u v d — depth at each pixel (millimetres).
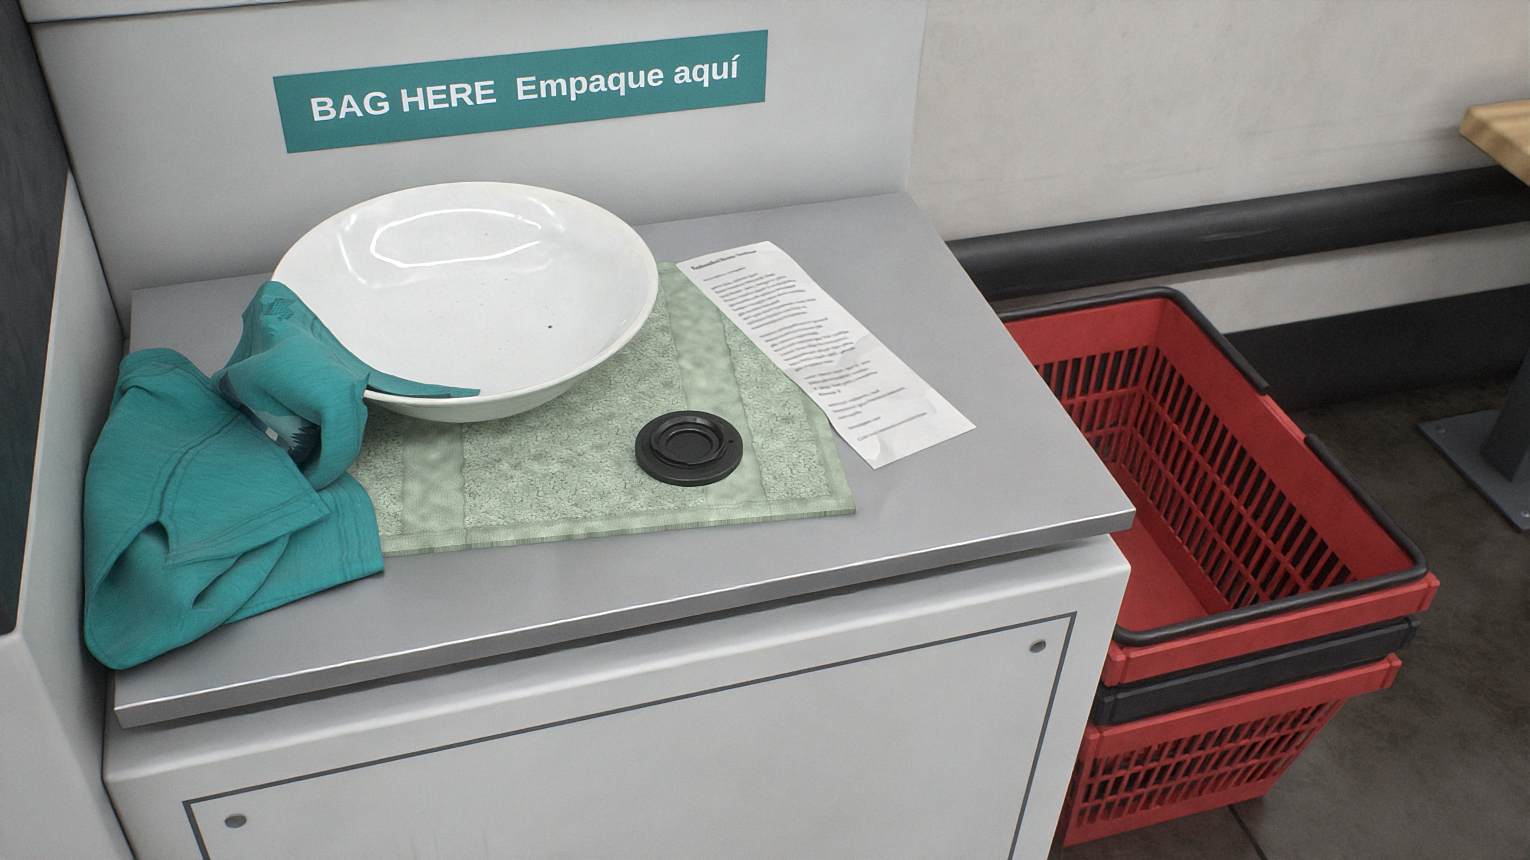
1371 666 1232
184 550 684
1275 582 1350
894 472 780
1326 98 1547
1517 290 1843
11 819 628
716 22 895
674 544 732
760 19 902
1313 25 1479
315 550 709
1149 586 1474
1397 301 1791
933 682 801
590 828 793
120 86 811
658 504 748
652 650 730
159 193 858
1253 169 1580
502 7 848
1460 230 1706
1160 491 1511
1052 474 784
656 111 921
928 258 943
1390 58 1538
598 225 845
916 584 772
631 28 880
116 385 796
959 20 1352
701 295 893
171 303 871
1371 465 1790
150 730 680
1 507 572
